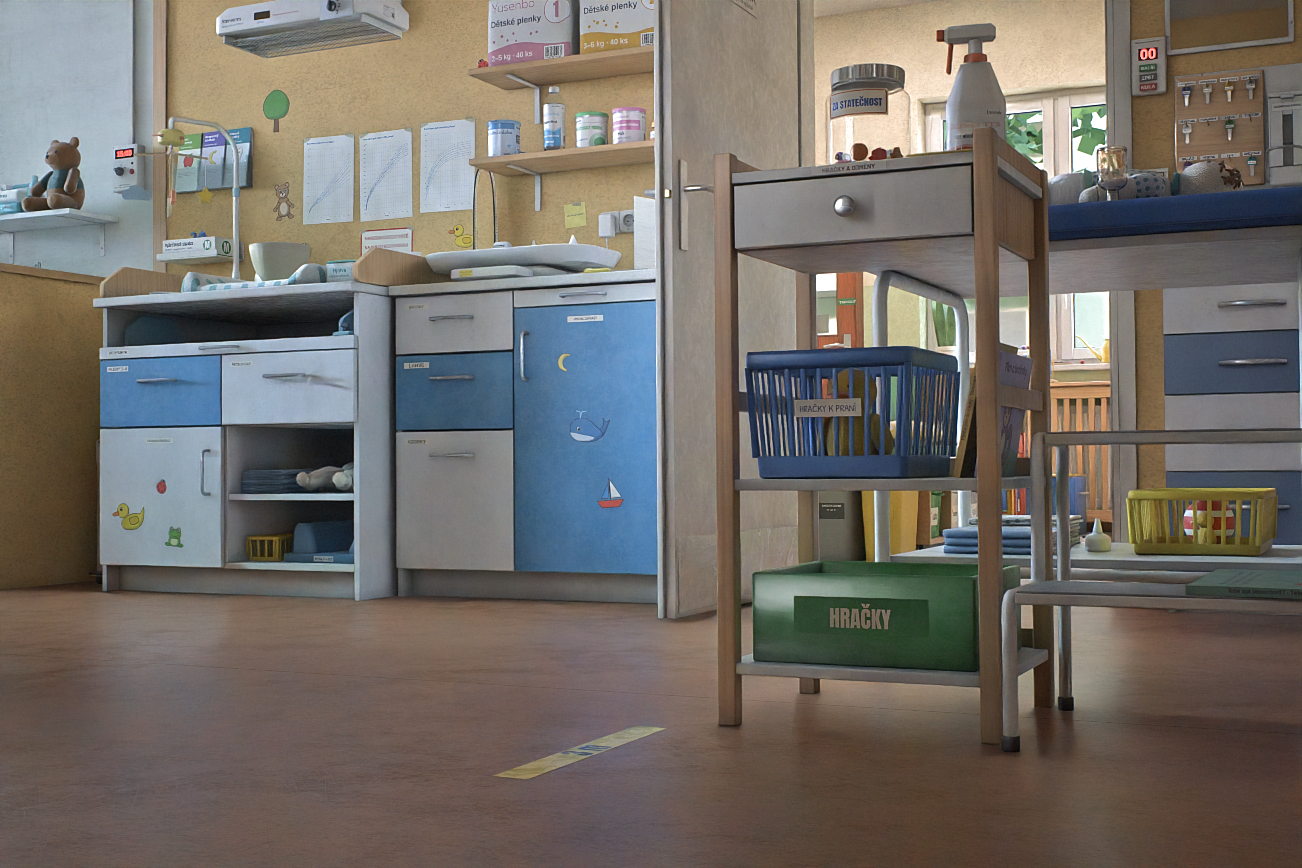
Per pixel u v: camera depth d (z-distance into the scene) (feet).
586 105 16.383
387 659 10.157
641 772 6.367
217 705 8.243
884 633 7.282
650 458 13.891
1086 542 9.338
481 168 16.287
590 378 14.162
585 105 16.388
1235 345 12.680
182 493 15.478
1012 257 7.886
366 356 14.788
